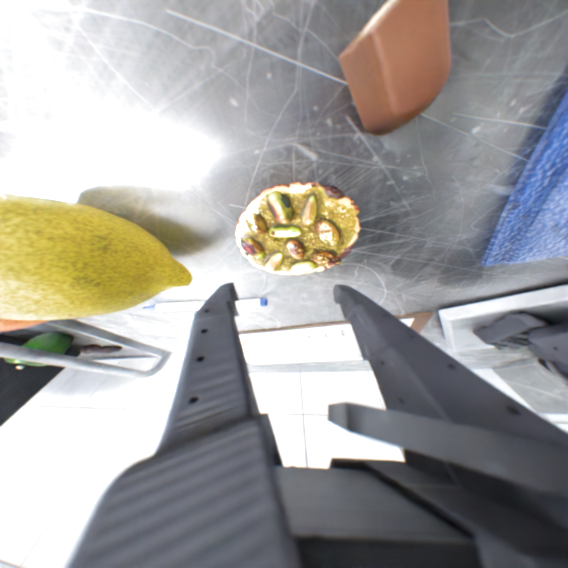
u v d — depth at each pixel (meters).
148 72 0.054
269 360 0.354
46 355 0.320
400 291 0.148
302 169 0.075
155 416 0.502
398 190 0.081
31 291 0.053
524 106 0.058
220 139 0.067
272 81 0.055
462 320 0.157
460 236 0.101
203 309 0.055
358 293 0.064
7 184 0.082
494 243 0.102
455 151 0.068
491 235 0.100
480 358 0.322
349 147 0.068
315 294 0.155
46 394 0.664
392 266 0.123
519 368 0.332
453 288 0.143
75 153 0.071
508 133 0.064
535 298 0.135
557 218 0.080
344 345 0.262
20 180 0.081
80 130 0.065
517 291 0.145
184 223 0.098
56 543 0.342
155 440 0.451
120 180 0.080
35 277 0.051
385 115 0.051
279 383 0.499
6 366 0.434
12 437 0.550
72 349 0.552
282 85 0.055
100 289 0.063
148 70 0.053
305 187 0.070
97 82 0.056
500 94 0.056
